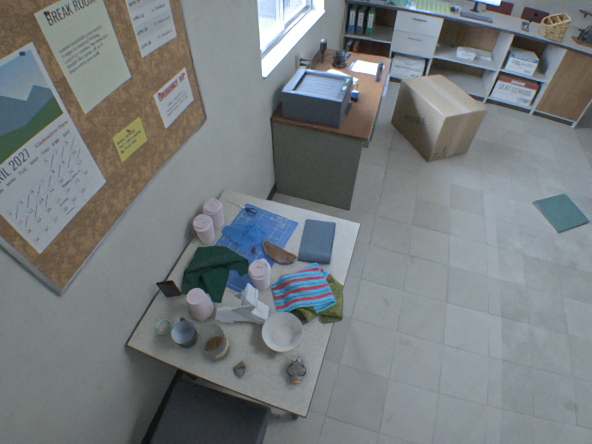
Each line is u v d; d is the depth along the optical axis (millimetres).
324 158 2254
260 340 1208
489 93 3710
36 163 673
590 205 2680
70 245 833
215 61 1319
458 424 1622
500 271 2241
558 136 3368
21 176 644
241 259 1409
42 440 847
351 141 2068
